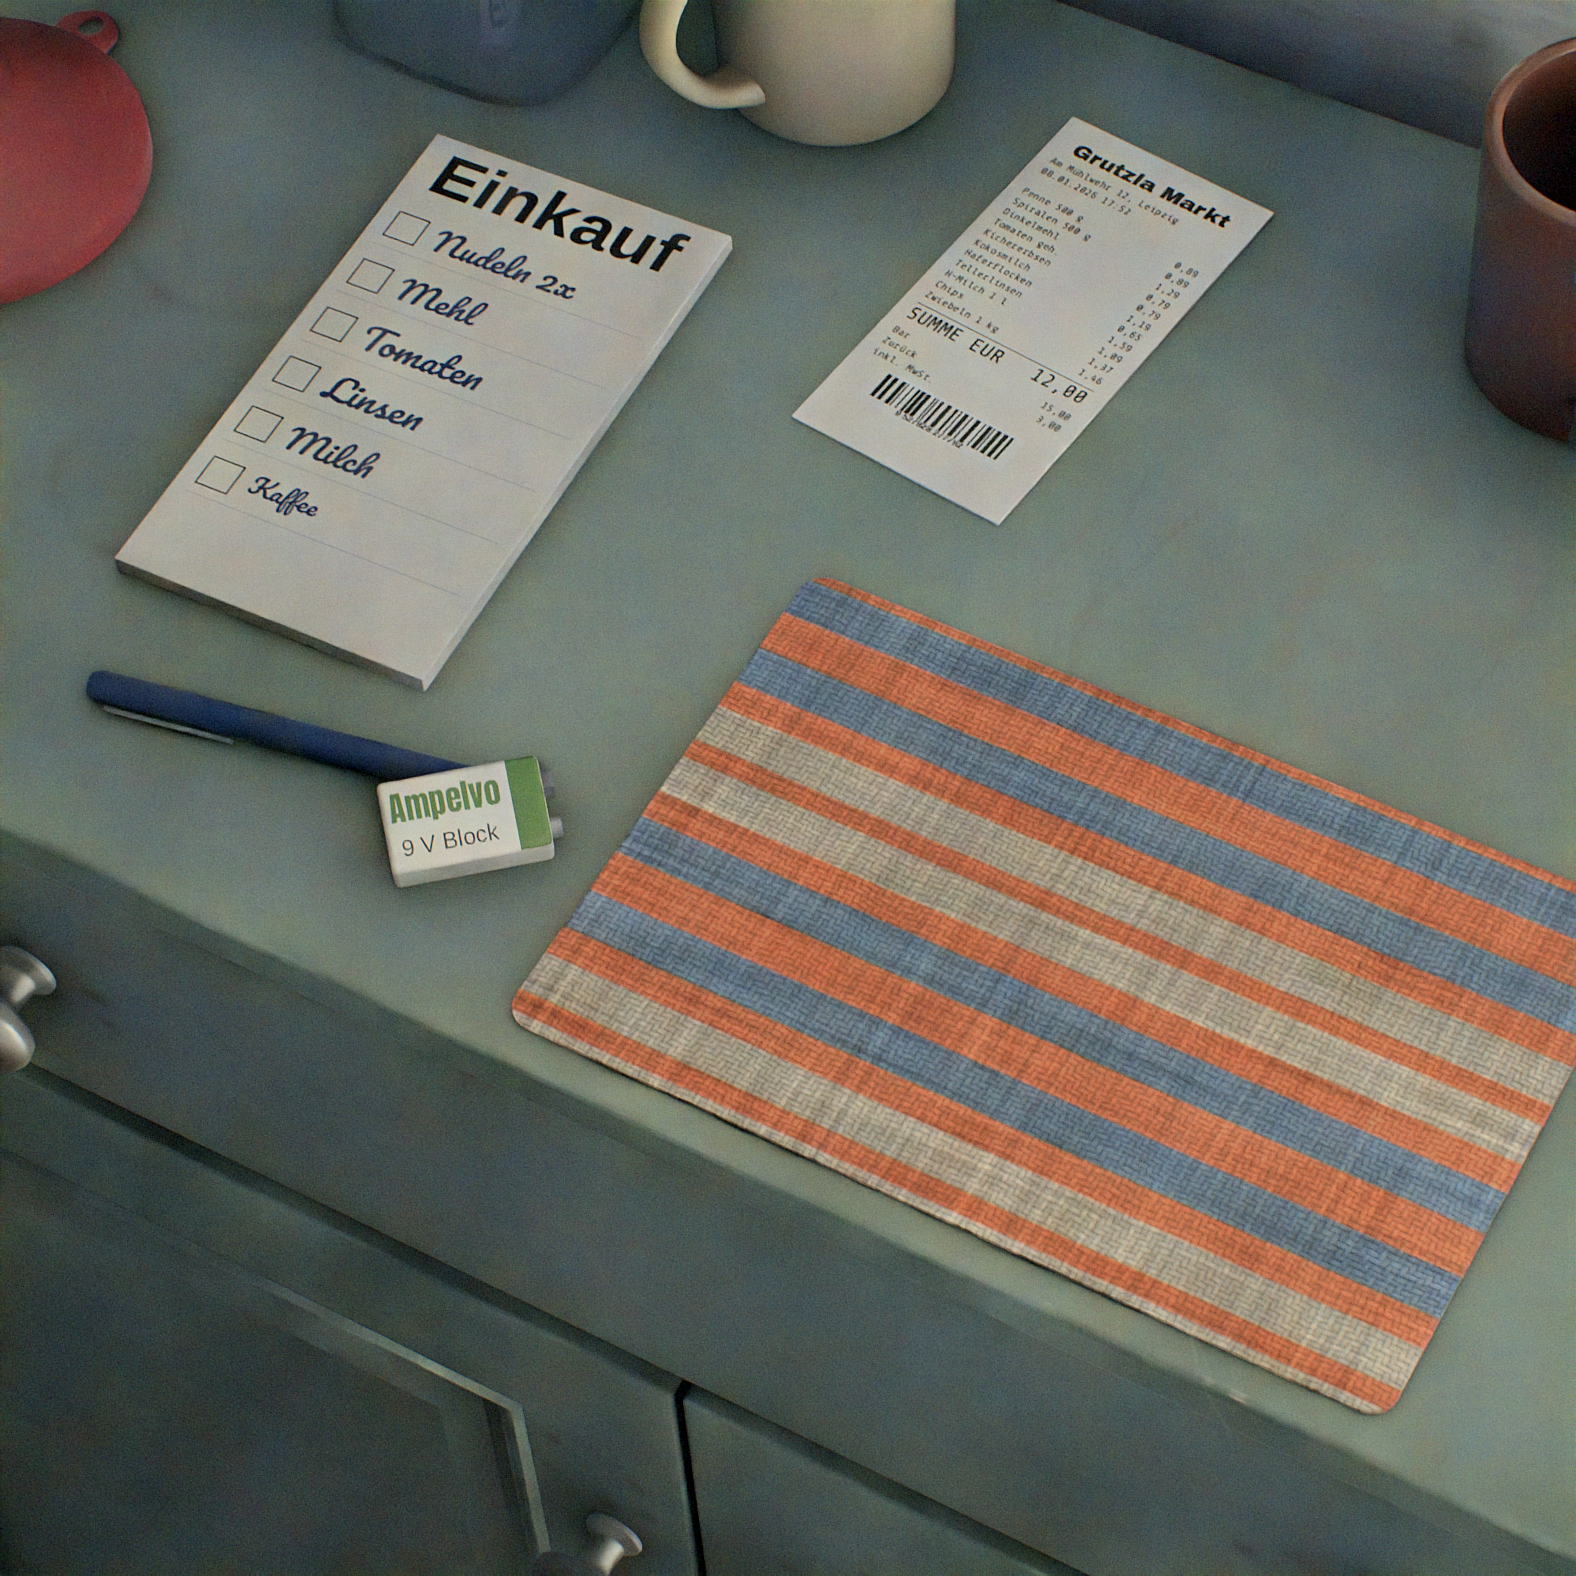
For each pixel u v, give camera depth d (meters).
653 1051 1.148
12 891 1.243
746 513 1.258
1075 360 1.286
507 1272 1.267
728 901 1.175
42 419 1.294
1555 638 1.217
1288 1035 1.141
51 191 1.321
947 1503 1.229
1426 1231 1.104
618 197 1.328
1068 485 1.259
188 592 1.247
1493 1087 1.128
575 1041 1.151
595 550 1.253
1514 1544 1.061
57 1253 1.456
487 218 1.325
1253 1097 1.130
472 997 1.163
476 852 1.171
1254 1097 1.130
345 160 1.351
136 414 1.293
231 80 1.375
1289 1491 1.112
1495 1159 1.115
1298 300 1.297
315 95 1.369
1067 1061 1.139
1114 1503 1.171
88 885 1.203
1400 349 1.283
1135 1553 1.189
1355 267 1.304
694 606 1.239
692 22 1.380
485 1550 1.463
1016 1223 1.111
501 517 1.254
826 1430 1.234
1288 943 1.158
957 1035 1.146
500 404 1.280
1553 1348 1.084
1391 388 1.275
